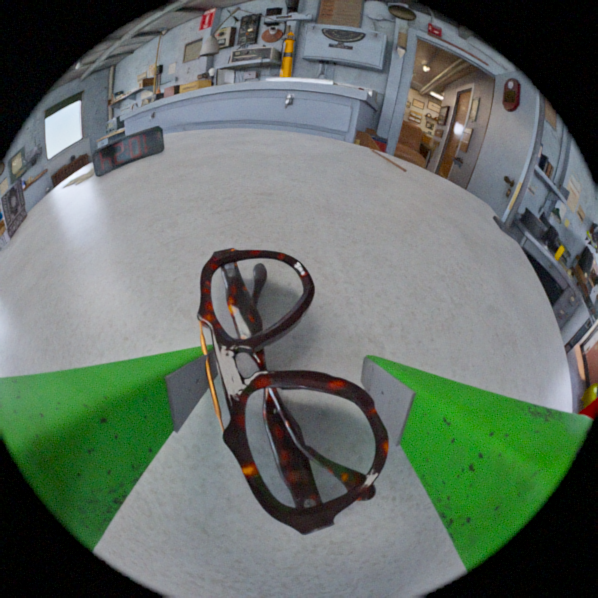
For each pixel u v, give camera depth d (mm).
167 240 162
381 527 55
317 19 588
